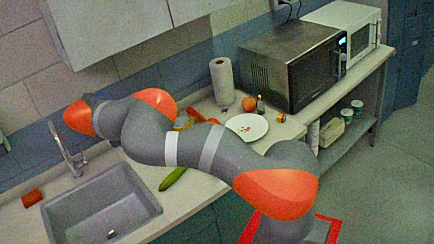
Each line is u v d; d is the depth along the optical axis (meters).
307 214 0.830
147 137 0.840
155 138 0.839
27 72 1.240
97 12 0.990
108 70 1.427
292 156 0.744
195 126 0.852
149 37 1.115
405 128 2.251
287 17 1.906
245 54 1.625
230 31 1.708
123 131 0.872
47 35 1.233
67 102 1.377
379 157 2.104
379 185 1.899
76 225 1.398
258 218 1.103
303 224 0.821
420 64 2.151
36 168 1.400
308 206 0.695
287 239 0.826
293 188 0.693
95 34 1.012
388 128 2.319
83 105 1.161
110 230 1.341
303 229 0.821
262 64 1.537
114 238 1.076
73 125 1.143
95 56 1.038
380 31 1.900
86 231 1.360
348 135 2.013
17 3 1.128
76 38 0.984
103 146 1.526
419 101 2.456
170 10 1.121
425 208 1.605
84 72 1.371
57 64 1.296
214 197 1.160
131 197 1.491
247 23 1.751
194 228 1.198
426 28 1.991
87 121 1.155
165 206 1.160
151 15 1.090
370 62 1.718
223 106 1.635
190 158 0.818
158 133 0.848
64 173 1.465
